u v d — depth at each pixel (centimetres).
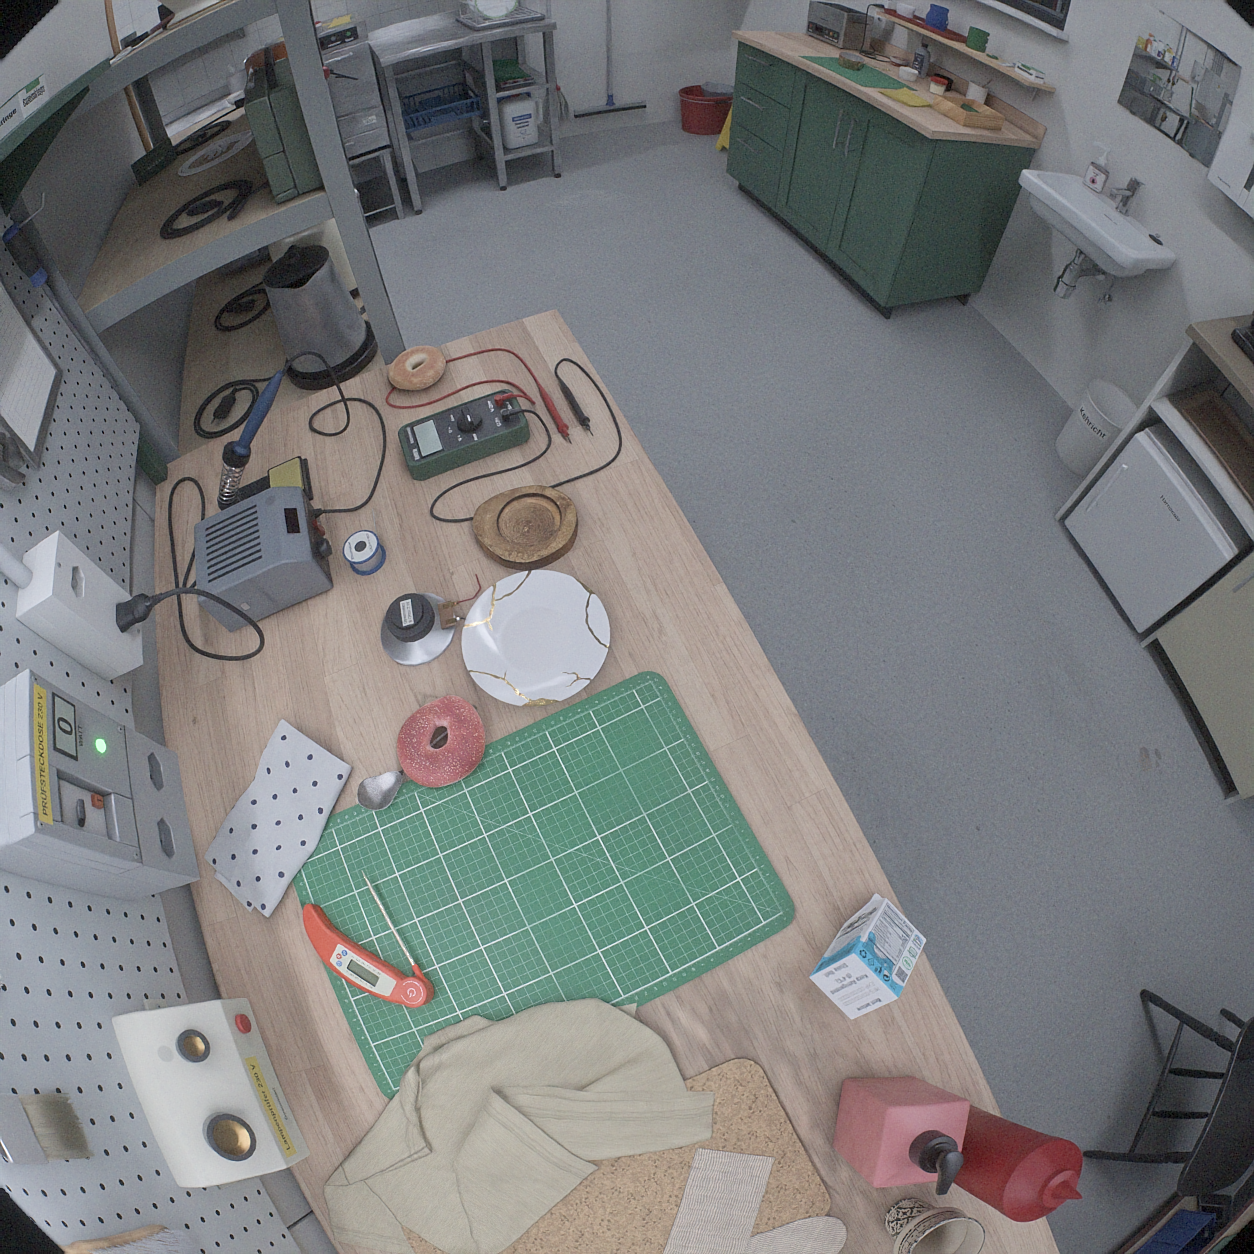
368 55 184.3
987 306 234.9
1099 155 144.5
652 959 56.2
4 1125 12.5
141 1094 29.5
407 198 280.5
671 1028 53.5
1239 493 123.3
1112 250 136.2
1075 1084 114.3
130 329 83.3
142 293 62.1
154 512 83.0
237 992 52.5
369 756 64.8
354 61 183.9
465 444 79.3
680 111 321.0
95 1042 28.6
